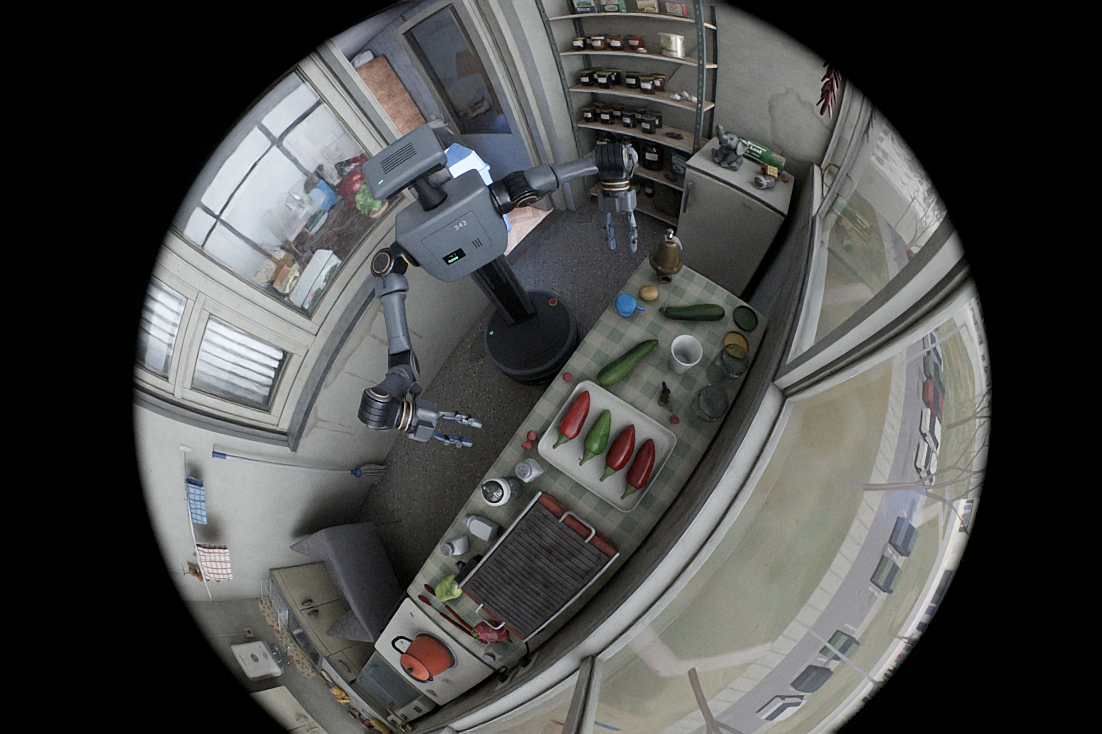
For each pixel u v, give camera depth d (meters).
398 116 1.578
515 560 0.639
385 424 0.506
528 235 2.010
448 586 0.671
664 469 0.701
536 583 0.617
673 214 1.660
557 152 1.433
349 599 0.916
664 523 0.648
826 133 0.380
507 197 0.631
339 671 0.712
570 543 0.627
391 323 0.710
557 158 1.494
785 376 0.471
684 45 0.399
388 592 1.185
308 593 1.120
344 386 1.240
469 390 1.814
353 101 0.358
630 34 0.453
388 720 0.575
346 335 1.072
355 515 1.786
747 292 1.603
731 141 0.726
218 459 0.538
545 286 1.877
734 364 0.718
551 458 0.756
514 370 1.497
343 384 1.228
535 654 0.595
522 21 0.341
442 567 0.747
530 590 0.612
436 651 0.629
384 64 0.740
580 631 0.524
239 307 0.519
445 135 2.157
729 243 1.236
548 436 0.769
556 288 1.857
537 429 0.786
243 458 0.675
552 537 0.638
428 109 1.687
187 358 0.294
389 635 0.721
